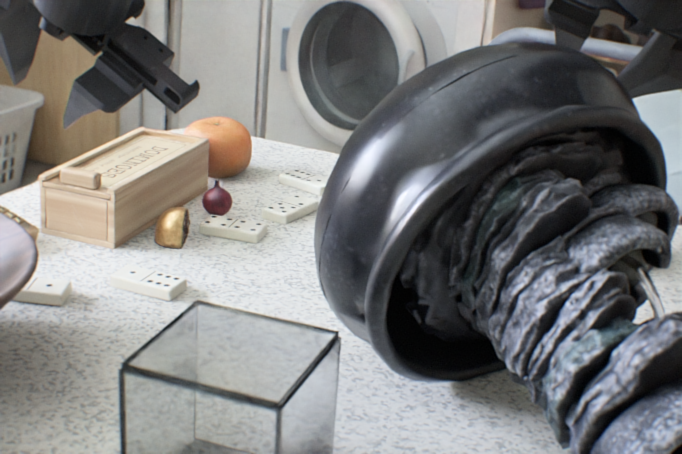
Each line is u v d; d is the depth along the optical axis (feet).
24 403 1.881
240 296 2.385
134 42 2.013
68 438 1.788
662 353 1.533
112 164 2.751
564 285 1.669
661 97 4.286
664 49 2.152
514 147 1.690
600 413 1.574
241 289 2.421
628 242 1.681
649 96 4.307
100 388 1.956
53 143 10.599
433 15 9.148
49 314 2.224
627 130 1.806
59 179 2.615
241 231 2.681
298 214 2.860
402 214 1.732
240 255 2.606
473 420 1.950
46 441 1.772
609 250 1.675
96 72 2.019
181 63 10.240
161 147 2.918
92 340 2.132
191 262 2.543
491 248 1.768
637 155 1.971
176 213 2.620
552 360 1.682
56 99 10.431
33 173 10.487
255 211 2.901
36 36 2.174
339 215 1.802
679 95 4.256
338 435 1.871
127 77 2.012
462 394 2.039
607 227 1.708
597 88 1.824
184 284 2.378
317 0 9.290
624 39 9.778
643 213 1.864
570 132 1.802
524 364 1.739
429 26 9.222
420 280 1.853
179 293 2.363
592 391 1.594
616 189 1.856
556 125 1.708
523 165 1.749
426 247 1.811
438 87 1.754
